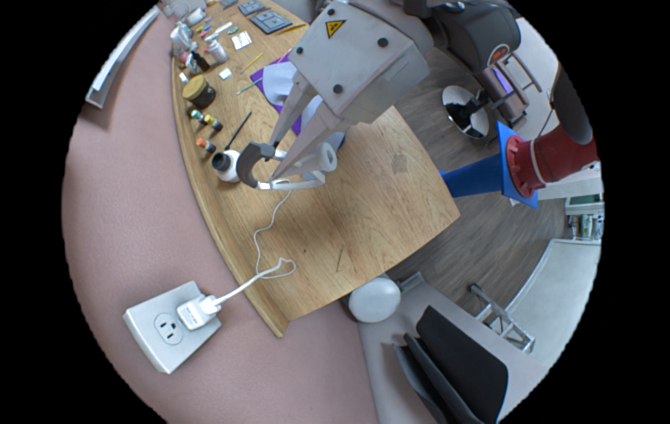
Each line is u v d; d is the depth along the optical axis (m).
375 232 0.371
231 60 0.392
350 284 0.367
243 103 0.384
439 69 1.217
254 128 0.381
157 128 0.245
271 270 0.202
